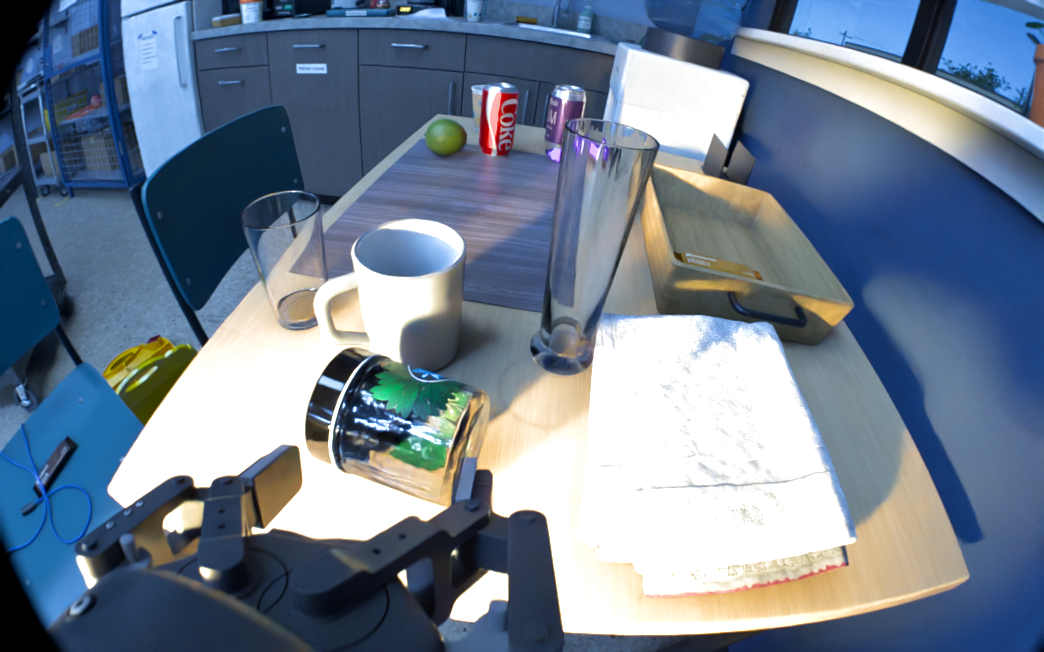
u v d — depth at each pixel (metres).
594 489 0.240
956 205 0.387
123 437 0.461
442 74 1.486
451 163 0.661
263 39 1.355
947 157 0.398
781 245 0.553
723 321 0.336
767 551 0.206
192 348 0.879
